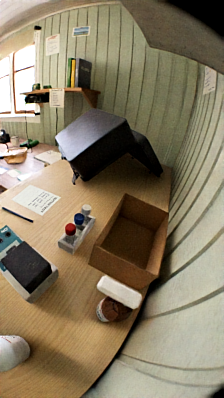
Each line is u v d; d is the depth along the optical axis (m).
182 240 0.257
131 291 0.156
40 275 0.216
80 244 0.367
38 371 0.148
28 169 0.915
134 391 0.059
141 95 0.630
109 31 0.373
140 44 0.367
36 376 0.138
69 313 0.245
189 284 0.143
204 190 0.216
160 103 0.591
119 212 0.435
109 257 0.260
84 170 0.482
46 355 0.177
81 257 0.340
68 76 0.616
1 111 1.479
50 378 0.138
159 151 0.786
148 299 0.257
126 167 0.697
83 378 0.141
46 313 0.242
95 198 0.501
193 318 0.090
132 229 0.403
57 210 0.451
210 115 0.214
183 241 0.254
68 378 0.141
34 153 1.116
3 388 0.097
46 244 0.362
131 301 0.146
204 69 0.187
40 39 0.572
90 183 0.567
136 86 0.602
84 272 0.312
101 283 0.165
